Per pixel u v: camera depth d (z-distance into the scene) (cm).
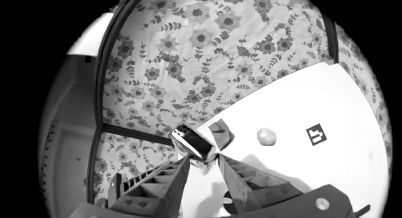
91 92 51.7
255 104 42.8
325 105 22.2
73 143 39.9
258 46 22.1
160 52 20.8
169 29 14.2
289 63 26.4
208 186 54.4
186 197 66.0
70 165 34.5
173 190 6.2
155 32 13.5
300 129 29.4
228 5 8.5
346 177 15.5
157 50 19.7
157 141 67.8
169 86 35.1
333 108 19.8
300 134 29.3
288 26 11.1
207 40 20.3
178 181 7.8
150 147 65.3
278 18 9.5
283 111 34.1
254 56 26.2
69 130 31.7
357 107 11.0
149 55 20.3
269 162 36.1
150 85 31.8
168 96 39.9
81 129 44.7
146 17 7.3
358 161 12.2
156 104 42.3
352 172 13.8
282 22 10.4
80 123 44.0
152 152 65.5
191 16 11.6
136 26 8.6
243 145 44.5
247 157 42.5
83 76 32.7
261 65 29.7
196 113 54.6
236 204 6.9
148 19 8.3
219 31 17.5
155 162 65.3
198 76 33.6
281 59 25.5
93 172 31.3
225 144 50.2
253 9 8.7
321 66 19.8
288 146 32.0
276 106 36.2
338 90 16.7
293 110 31.4
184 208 66.2
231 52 25.1
